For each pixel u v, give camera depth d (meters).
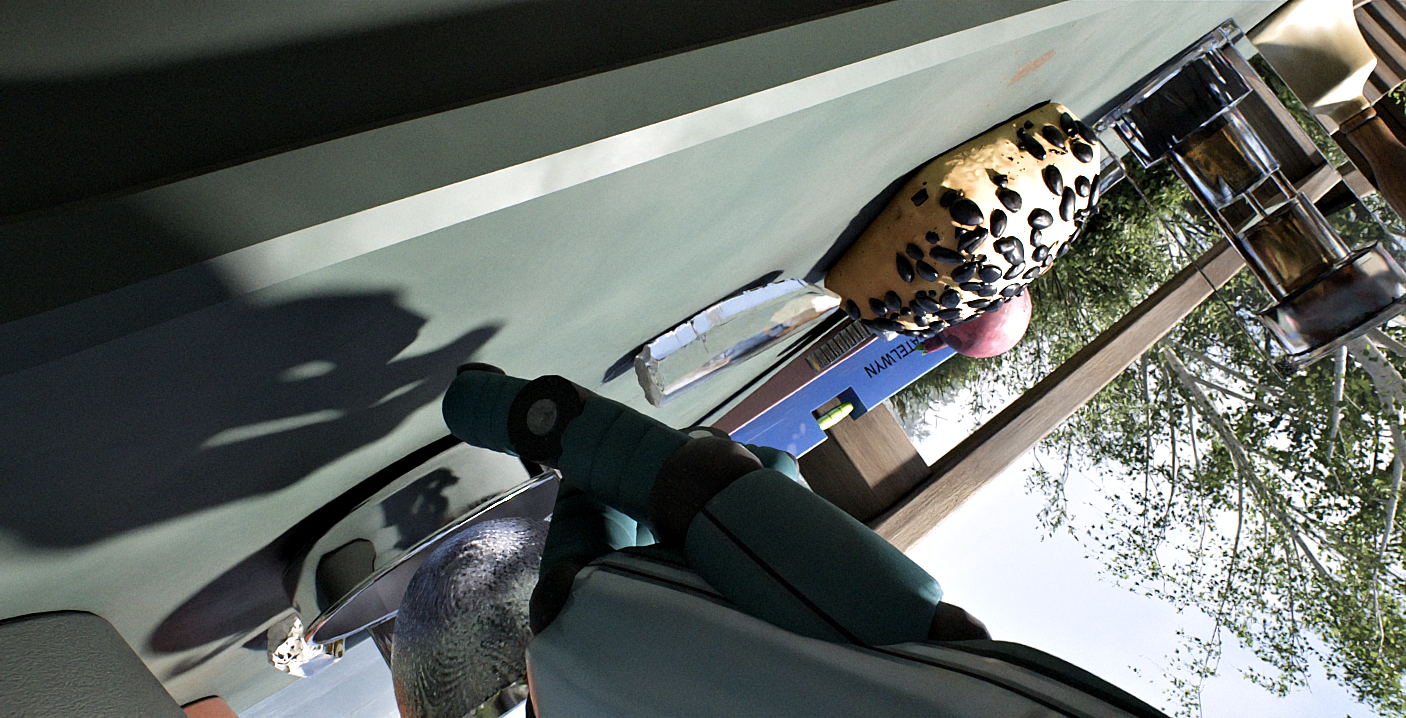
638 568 0.114
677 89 0.152
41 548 0.138
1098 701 0.089
